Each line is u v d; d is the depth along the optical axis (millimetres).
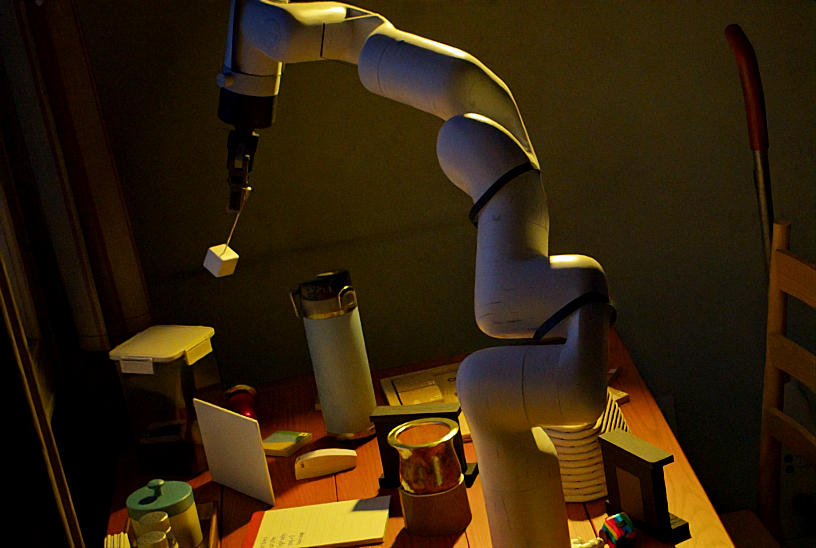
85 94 2703
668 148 3490
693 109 3472
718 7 3412
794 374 2946
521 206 2216
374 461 2721
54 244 2736
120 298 2814
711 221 3558
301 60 2450
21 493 1794
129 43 3235
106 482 3222
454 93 2302
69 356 3086
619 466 2408
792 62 3476
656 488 2354
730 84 3469
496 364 2161
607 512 2475
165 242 3371
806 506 3320
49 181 2691
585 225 3513
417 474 2442
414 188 3424
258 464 2608
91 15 3206
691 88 3457
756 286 3624
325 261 3441
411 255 3469
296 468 2701
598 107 3436
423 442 2497
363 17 2482
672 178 3513
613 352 3001
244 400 2900
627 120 3456
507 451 2182
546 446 2219
